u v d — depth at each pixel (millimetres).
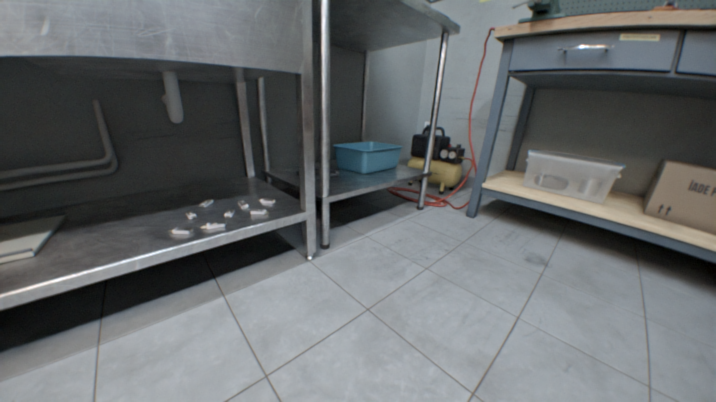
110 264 470
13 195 679
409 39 1113
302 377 467
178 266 795
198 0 410
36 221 610
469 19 1482
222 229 636
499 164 1582
